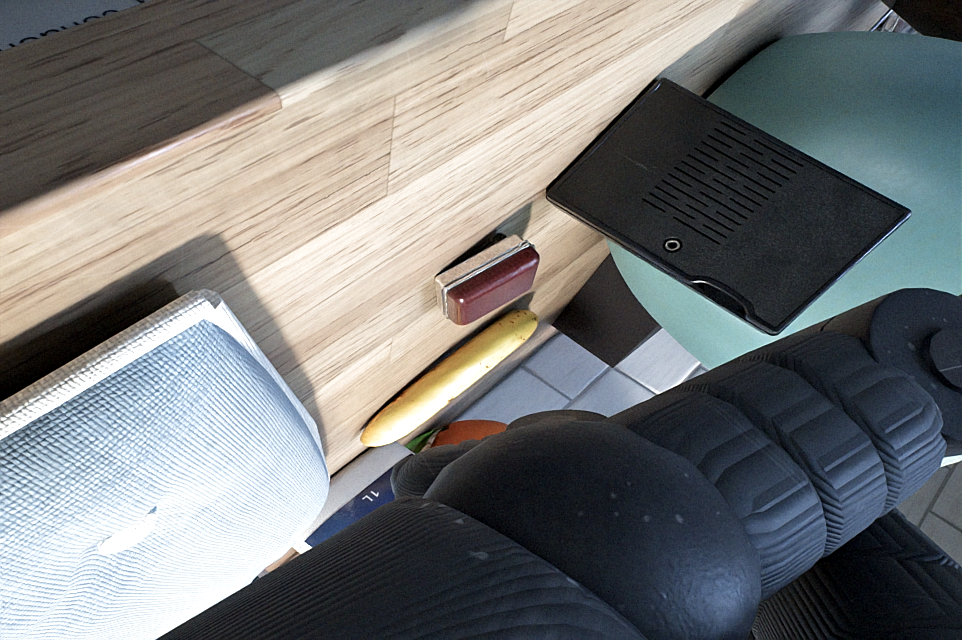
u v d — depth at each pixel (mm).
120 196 115
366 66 136
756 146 276
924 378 53
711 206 280
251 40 131
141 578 177
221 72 125
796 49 366
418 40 142
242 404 160
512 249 284
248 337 161
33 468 120
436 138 184
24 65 118
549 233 372
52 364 137
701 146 281
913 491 52
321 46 133
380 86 145
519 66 186
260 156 134
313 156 147
